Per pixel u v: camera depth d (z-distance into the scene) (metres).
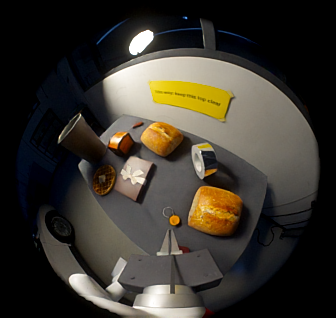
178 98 0.384
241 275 0.364
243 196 0.312
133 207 0.367
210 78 0.217
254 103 0.182
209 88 0.257
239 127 0.316
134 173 0.405
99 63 0.285
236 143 0.397
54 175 1.829
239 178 0.349
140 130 0.562
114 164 0.479
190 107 0.396
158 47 2.048
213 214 0.233
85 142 0.347
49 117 0.923
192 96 0.335
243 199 0.307
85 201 1.215
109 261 0.744
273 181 0.337
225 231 0.212
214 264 0.070
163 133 0.387
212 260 0.079
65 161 1.909
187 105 0.395
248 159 0.409
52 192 1.503
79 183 1.404
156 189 0.388
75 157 1.812
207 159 0.275
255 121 0.234
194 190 0.364
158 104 0.494
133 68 0.297
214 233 0.226
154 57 0.222
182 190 0.371
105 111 0.982
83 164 0.536
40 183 1.136
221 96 0.256
